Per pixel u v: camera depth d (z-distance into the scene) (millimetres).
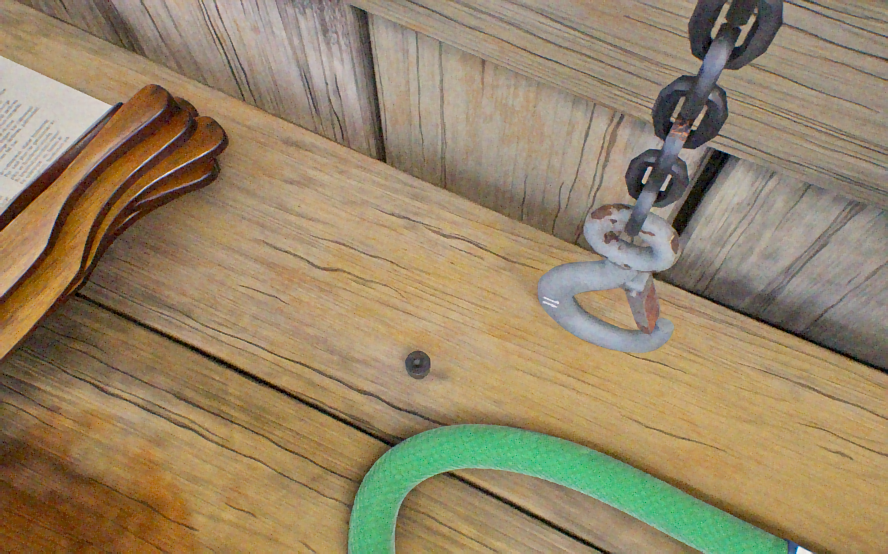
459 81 413
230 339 434
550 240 460
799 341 437
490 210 467
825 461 412
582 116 393
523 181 469
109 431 414
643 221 278
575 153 421
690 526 379
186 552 392
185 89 497
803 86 273
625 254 317
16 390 422
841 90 268
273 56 478
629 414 420
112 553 392
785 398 424
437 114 449
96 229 424
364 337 435
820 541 398
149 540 394
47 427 415
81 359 429
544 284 370
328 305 442
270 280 448
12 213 433
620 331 389
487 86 406
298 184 472
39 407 419
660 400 423
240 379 425
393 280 448
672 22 273
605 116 385
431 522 398
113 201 427
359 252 455
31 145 478
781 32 258
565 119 401
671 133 240
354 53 439
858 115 274
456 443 391
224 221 462
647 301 343
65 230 420
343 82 466
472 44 329
